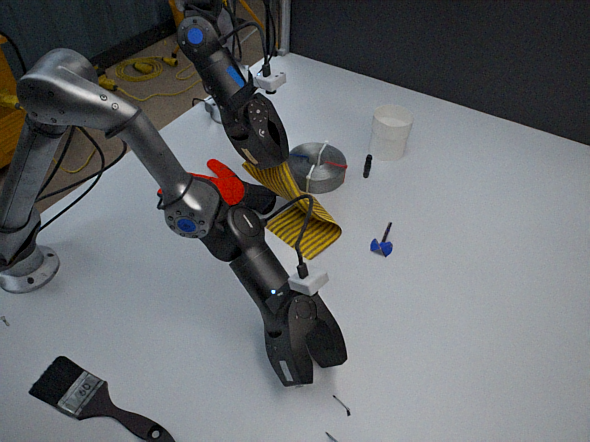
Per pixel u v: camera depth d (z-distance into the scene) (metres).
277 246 0.884
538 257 0.885
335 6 1.279
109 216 0.926
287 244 0.888
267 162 0.801
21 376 0.687
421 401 0.680
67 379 0.676
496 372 0.716
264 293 0.640
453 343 0.749
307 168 0.982
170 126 1.157
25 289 0.785
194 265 0.845
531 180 1.048
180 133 1.132
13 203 0.659
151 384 0.685
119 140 2.349
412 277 0.842
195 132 1.137
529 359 0.733
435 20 1.161
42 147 0.576
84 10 2.588
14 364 0.700
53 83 0.486
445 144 1.135
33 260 0.786
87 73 0.529
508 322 0.780
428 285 0.830
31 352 0.714
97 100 0.506
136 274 0.827
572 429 0.657
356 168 1.058
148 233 0.897
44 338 0.732
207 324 0.760
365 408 0.670
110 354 0.717
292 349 0.609
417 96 1.292
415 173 1.052
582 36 1.014
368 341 0.747
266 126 0.767
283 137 0.793
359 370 0.711
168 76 2.821
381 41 1.272
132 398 0.669
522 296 0.819
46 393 0.660
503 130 1.187
